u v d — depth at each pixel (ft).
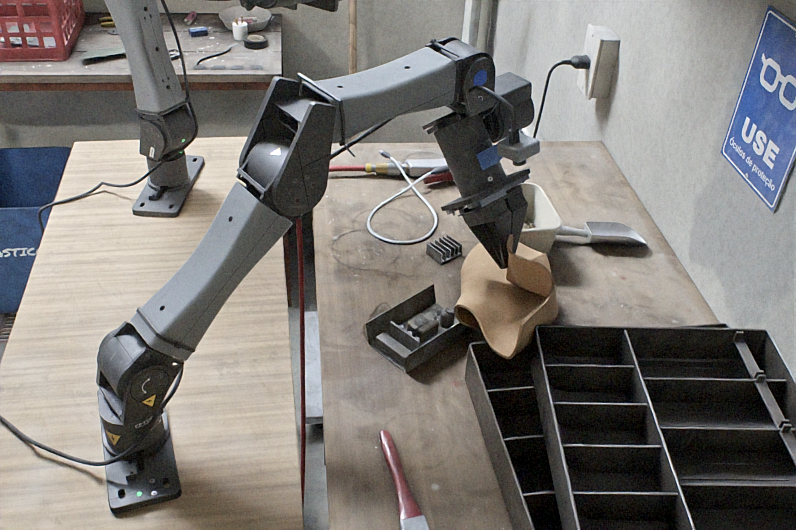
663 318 3.612
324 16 7.515
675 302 3.708
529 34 6.448
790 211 3.082
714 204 3.648
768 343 3.002
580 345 3.056
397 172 4.454
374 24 7.617
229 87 6.431
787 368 2.859
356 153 4.676
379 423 3.037
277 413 3.225
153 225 4.227
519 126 3.361
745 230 3.400
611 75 4.770
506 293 3.366
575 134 5.453
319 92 2.719
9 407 3.183
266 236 2.797
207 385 3.329
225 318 3.667
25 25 6.604
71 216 4.256
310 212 8.829
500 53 7.386
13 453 3.005
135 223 4.233
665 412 2.884
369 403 3.115
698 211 3.798
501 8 7.294
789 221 3.091
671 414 2.879
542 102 4.930
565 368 2.873
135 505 2.826
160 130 4.152
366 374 3.240
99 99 7.758
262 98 7.945
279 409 3.243
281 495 2.913
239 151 4.892
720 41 3.548
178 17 7.236
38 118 7.805
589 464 2.629
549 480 2.849
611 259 3.955
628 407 2.733
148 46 3.963
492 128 3.313
